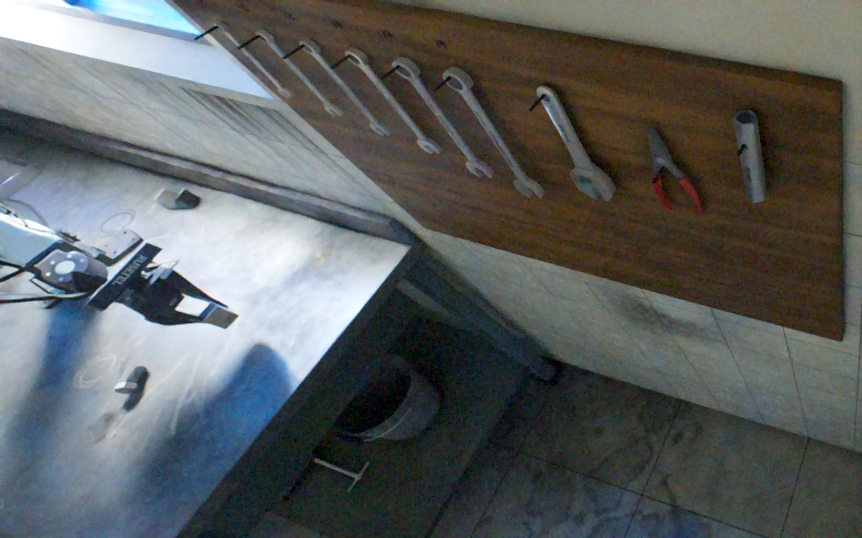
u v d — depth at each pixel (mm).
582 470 1762
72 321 1165
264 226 1309
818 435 1743
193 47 993
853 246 747
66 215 1340
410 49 638
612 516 1682
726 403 1743
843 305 896
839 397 1337
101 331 1150
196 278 1225
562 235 960
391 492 1579
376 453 1644
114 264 1251
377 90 738
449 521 1677
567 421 1854
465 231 1091
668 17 512
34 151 1475
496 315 1686
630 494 1718
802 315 940
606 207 822
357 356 1376
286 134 1008
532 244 1039
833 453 1781
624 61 550
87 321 1165
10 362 1111
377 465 1623
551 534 1654
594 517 1681
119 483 971
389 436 1598
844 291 864
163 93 1023
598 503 1704
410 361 1816
